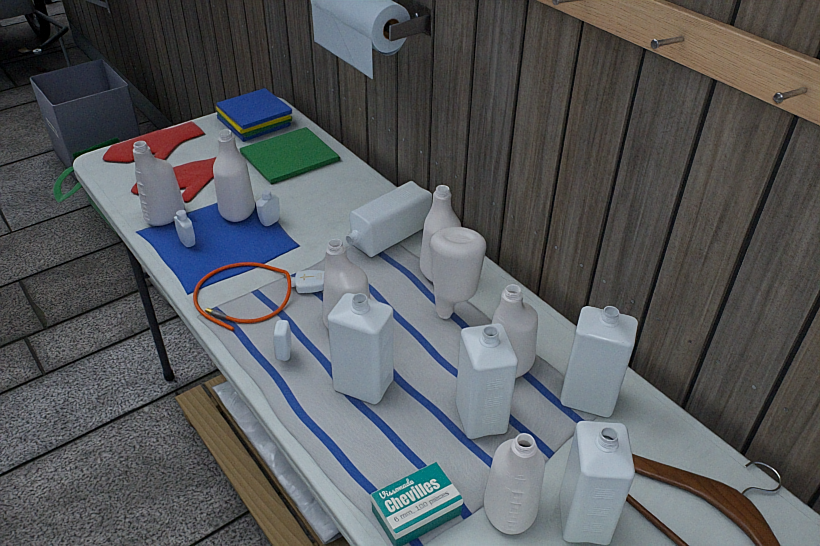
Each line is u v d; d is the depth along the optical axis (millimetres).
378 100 1791
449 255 1328
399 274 1569
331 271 1347
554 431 1268
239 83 2446
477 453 1233
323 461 1217
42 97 2961
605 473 1000
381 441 1249
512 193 1515
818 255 1025
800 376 1127
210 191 1788
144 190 1617
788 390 1155
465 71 1483
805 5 909
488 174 1555
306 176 1842
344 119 1965
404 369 1370
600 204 1325
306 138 1946
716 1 1000
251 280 1550
